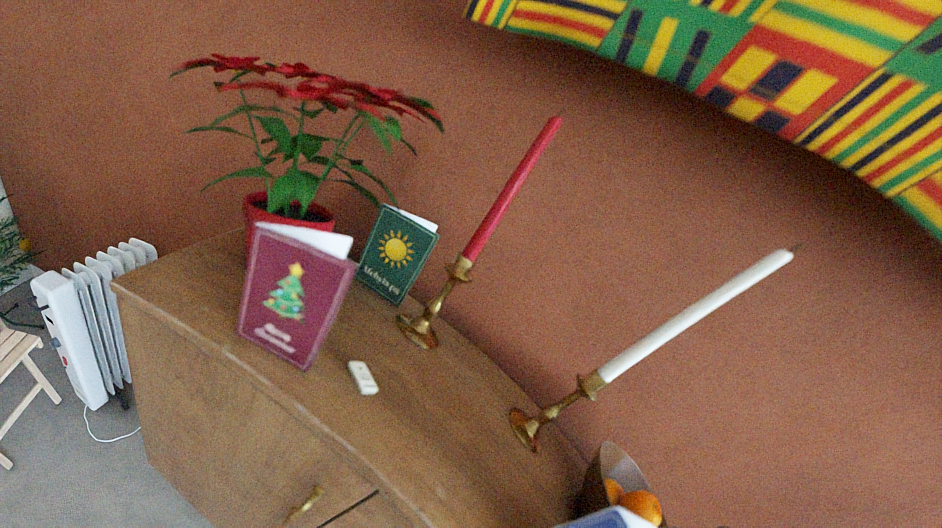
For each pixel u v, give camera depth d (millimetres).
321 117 295
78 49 370
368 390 320
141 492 1136
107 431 1246
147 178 659
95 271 779
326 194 413
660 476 177
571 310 215
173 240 797
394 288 390
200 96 376
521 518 255
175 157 551
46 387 1219
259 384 346
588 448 281
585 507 224
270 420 383
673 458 153
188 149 511
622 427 214
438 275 370
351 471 322
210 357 387
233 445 504
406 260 341
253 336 349
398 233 321
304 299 265
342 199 399
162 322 404
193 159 529
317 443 340
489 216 186
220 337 363
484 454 293
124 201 790
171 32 269
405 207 329
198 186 588
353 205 394
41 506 1119
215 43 261
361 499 356
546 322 259
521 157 150
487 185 208
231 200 566
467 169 212
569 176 122
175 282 417
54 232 1226
